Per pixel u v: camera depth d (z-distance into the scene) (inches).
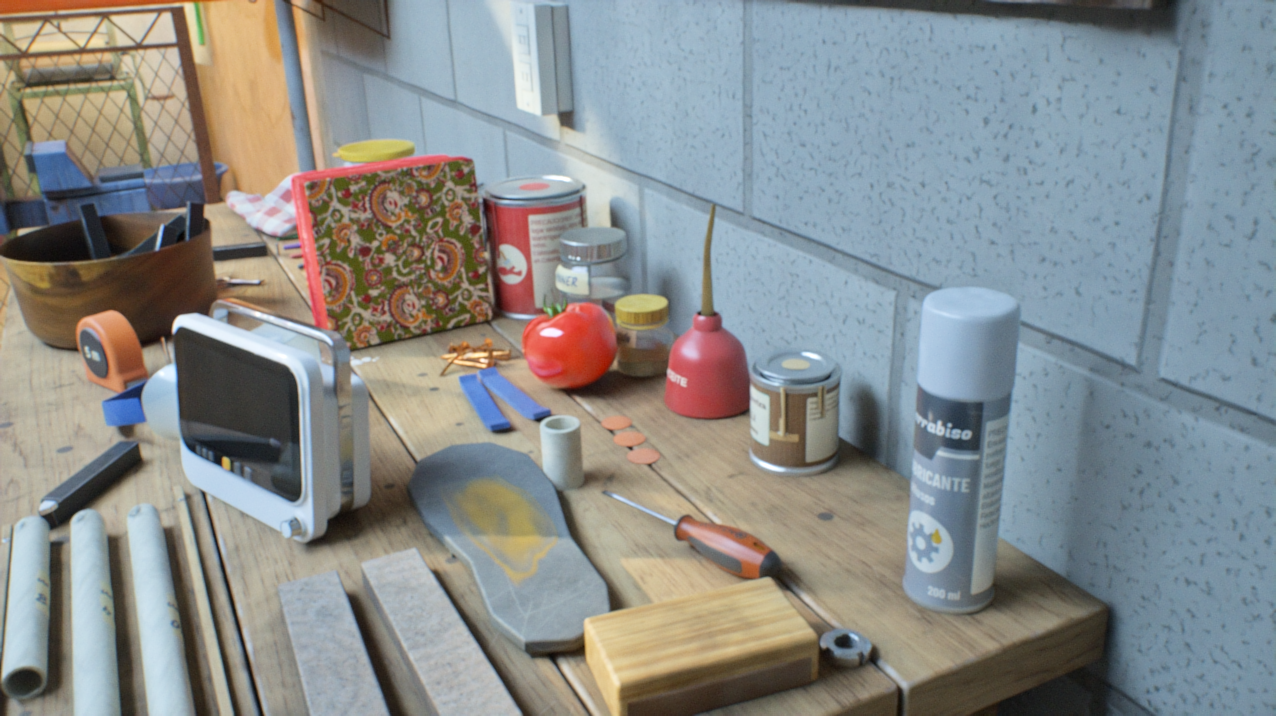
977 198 25.97
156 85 203.11
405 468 31.88
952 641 23.39
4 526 28.97
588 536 27.96
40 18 87.69
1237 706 22.17
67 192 55.88
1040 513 26.17
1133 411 23.05
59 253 45.74
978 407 22.38
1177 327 21.65
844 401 32.74
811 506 28.98
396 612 24.04
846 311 31.72
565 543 26.70
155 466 32.59
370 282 40.64
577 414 34.99
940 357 22.32
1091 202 22.95
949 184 26.74
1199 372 21.40
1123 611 24.42
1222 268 20.50
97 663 22.45
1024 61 23.82
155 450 33.62
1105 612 24.41
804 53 31.05
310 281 41.77
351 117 88.51
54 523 29.30
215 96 184.50
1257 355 20.21
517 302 43.35
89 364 38.33
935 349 22.38
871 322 30.73
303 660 22.56
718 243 37.77
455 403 36.16
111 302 40.97
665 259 41.77
